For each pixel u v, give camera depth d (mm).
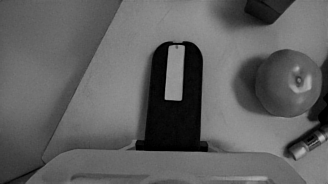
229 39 225
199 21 233
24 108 253
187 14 237
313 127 204
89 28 281
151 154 157
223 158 151
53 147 281
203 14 232
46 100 282
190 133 191
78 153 155
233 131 223
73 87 323
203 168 137
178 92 205
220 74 227
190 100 198
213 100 228
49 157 282
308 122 205
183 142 190
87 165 139
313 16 205
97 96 264
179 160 148
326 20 202
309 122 205
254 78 218
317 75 162
